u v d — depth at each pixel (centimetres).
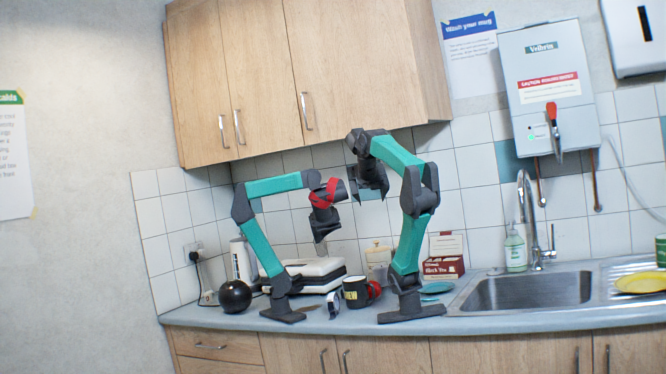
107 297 167.7
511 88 155.4
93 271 164.2
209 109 196.6
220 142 195.5
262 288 197.1
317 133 174.3
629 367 109.2
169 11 207.0
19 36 145.4
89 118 170.5
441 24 182.2
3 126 138.8
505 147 175.5
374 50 161.0
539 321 118.8
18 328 134.3
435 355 134.9
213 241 219.8
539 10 164.4
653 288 118.4
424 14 171.2
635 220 155.3
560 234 168.8
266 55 181.1
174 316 182.7
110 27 181.8
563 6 160.1
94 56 174.3
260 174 227.8
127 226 180.8
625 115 153.7
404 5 154.4
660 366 105.2
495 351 126.5
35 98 150.6
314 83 172.8
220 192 228.0
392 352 141.2
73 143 163.4
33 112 149.6
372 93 163.0
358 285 159.2
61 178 157.5
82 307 157.6
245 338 167.5
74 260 157.9
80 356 152.9
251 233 160.1
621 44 142.4
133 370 171.5
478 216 182.8
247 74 186.0
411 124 157.9
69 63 164.0
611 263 152.1
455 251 183.5
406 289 143.6
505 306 166.1
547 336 119.4
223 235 226.0
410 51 155.3
